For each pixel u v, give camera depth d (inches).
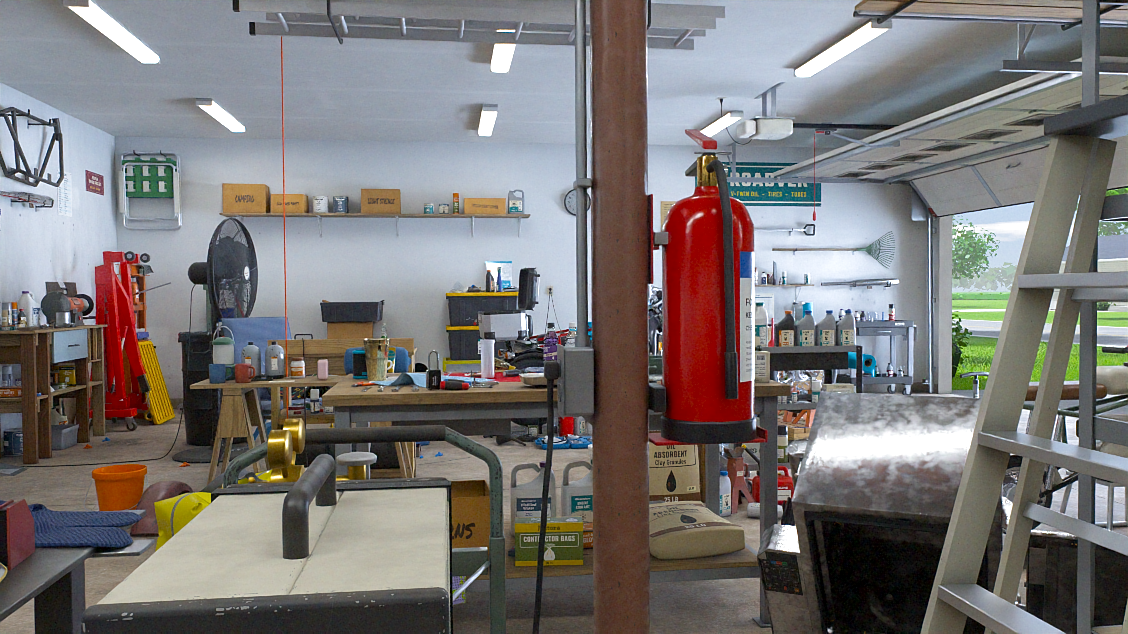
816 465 100.04
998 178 342.57
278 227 373.72
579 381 53.89
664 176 395.16
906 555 116.69
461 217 380.85
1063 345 67.45
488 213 373.85
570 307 391.11
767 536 104.72
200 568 28.70
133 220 365.99
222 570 28.48
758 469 201.90
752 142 389.54
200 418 276.12
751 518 183.90
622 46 53.11
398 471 211.97
